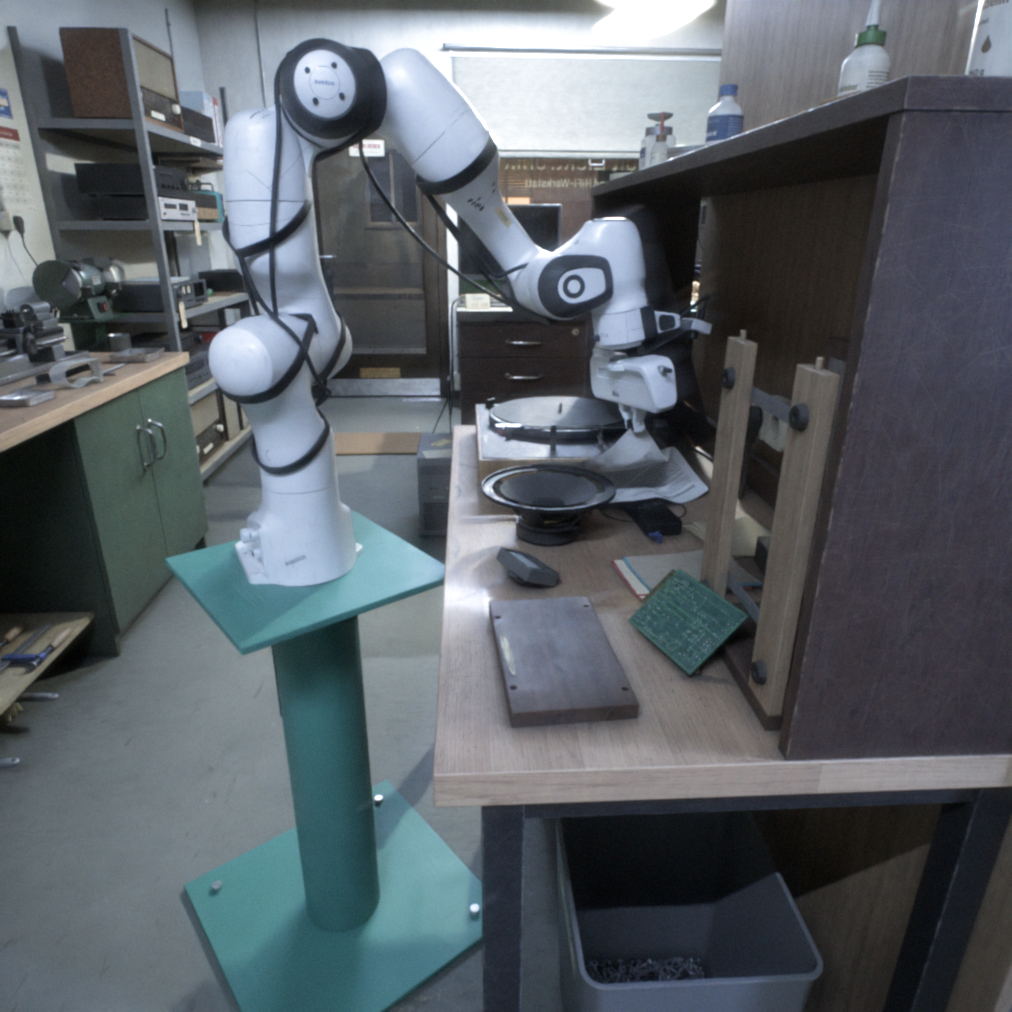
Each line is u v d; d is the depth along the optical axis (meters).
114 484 2.128
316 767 1.175
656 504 1.181
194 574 1.086
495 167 0.953
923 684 0.618
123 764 1.739
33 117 2.815
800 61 1.143
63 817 1.581
